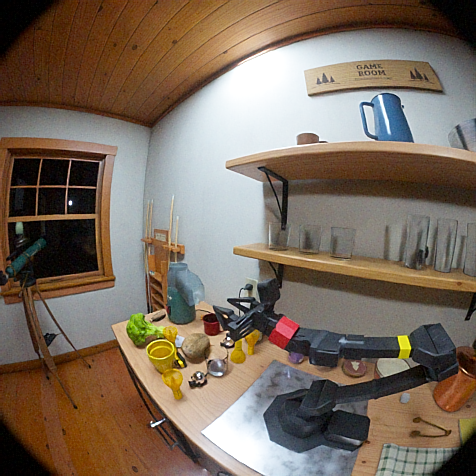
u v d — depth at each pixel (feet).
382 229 1.513
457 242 0.890
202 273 3.434
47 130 2.160
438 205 1.040
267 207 2.427
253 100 2.398
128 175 4.766
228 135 2.789
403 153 0.767
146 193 5.143
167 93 3.417
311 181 2.002
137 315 1.884
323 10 0.884
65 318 3.171
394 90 1.077
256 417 1.016
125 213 4.892
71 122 2.721
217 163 2.990
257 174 1.982
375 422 0.672
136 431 1.823
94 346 3.837
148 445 1.568
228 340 2.084
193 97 3.443
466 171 0.498
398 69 0.884
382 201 1.487
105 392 2.560
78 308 3.596
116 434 1.509
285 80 1.991
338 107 1.618
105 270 4.394
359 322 1.679
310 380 1.428
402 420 0.531
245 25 1.489
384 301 1.495
